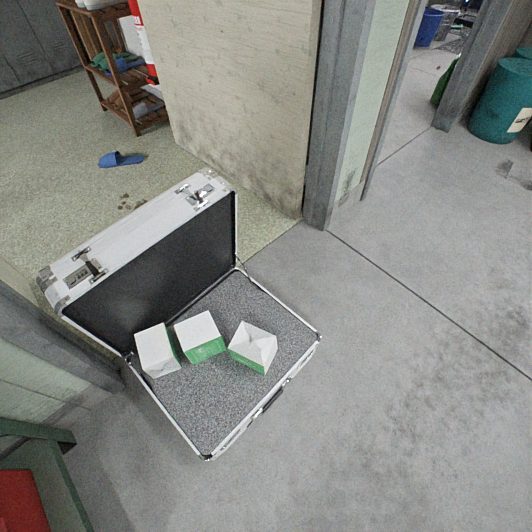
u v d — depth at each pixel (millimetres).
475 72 1338
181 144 1538
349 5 591
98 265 504
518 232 1146
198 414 676
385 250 1107
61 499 578
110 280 519
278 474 699
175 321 822
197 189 614
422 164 1430
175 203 590
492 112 1450
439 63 2289
